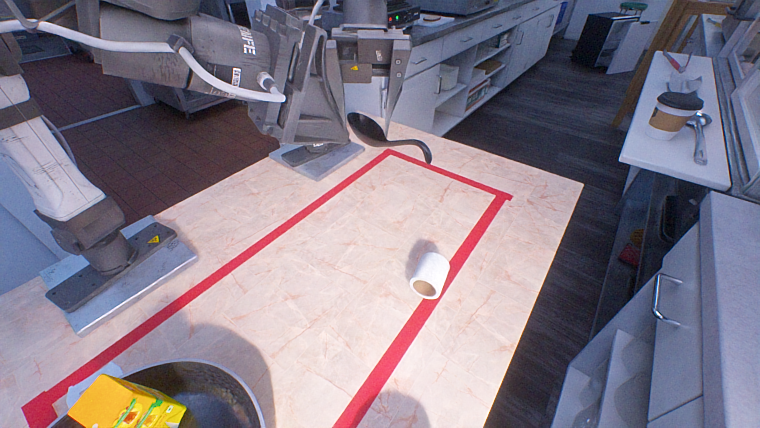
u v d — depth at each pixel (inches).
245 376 17.34
